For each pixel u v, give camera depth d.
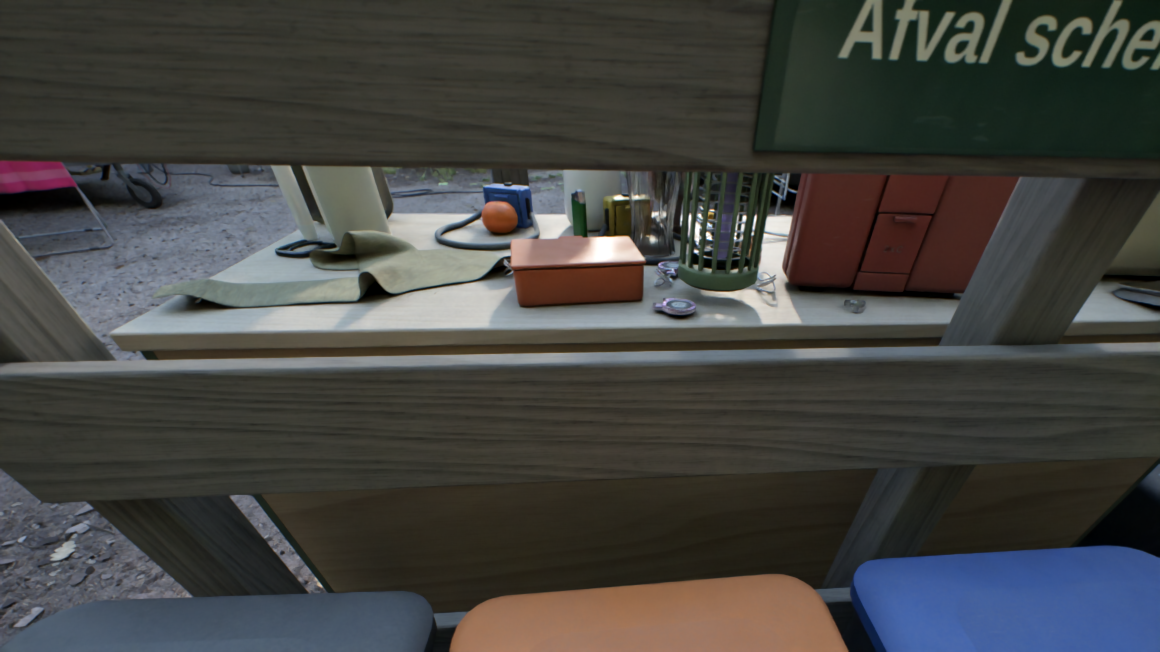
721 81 0.224
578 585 0.726
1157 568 0.378
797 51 0.217
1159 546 0.809
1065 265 0.324
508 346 0.449
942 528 0.711
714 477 0.594
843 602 0.568
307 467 0.357
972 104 0.237
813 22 0.211
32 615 0.977
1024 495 0.675
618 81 0.221
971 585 0.355
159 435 0.327
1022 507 0.693
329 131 0.224
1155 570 0.375
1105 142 0.254
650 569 0.715
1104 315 0.495
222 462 0.347
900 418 0.378
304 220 0.613
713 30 0.212
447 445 0.355
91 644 0.301
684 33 0.212
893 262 0.493
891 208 0.460
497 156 0.236
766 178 0.411
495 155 0.236
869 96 0.231
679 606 0.337
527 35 0.207
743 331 0.457
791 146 0.242
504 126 0.228
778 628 0.323
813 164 0.251
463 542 0.634
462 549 0.644
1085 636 0.323
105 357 0.356
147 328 0.413
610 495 0.599
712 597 0.345
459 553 0.649
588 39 0.210
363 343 0.430
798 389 0.349
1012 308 0.345
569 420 0.350
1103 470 0.653
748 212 0.423
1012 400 0.375
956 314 0.399
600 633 0.316
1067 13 0.216
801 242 0.487
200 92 0.210
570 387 0.331
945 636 0.324
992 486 0.655
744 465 0.397
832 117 0.235
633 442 0.370
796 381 0.344
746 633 0.319
